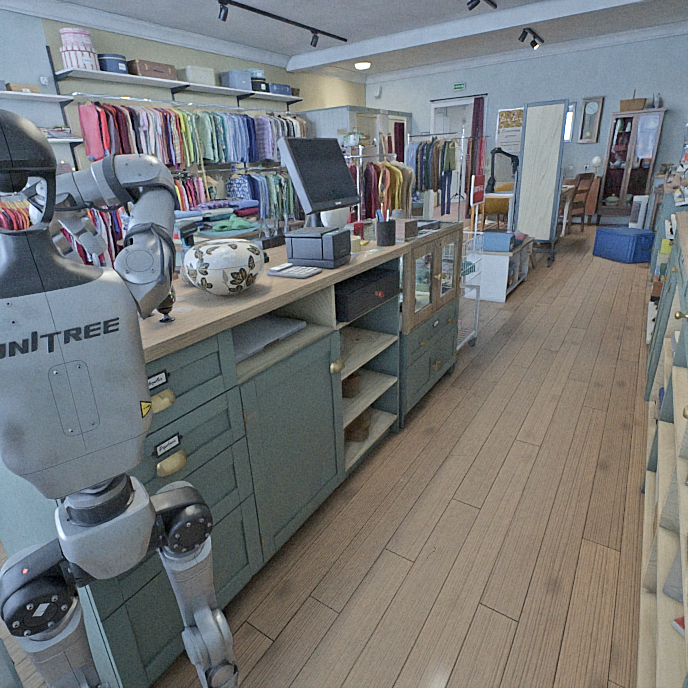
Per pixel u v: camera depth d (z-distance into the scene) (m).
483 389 2.563
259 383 1.238
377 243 1.833
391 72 9.086
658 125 6.825
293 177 1.629
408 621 1.301
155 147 5.338
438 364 2.413
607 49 7.174
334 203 1.742
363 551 1.541
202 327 1.012
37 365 0.540
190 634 0.882
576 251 5.905
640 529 1.574
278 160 7.077
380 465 1.971
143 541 0.706
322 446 1.589
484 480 1.848
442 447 2.071
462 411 2.354
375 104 9.601
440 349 2.469
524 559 1.480
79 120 4.925
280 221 4.129
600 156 7.674
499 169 8.636
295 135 7.255
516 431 2.162
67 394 0.571
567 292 4.229
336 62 7.094
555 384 2.578
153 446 0.978
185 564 0.837
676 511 1.135
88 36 4.666
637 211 6.690
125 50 5.309
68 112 4.912
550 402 2.396
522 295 4.209
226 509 1.211
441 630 1.271
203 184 6.553
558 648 1.211
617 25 6.580
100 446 0.620
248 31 5.939
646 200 6.601
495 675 1.156
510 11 5.541
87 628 1.019
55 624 0.712
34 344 0.531
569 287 4.379
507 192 6.060
